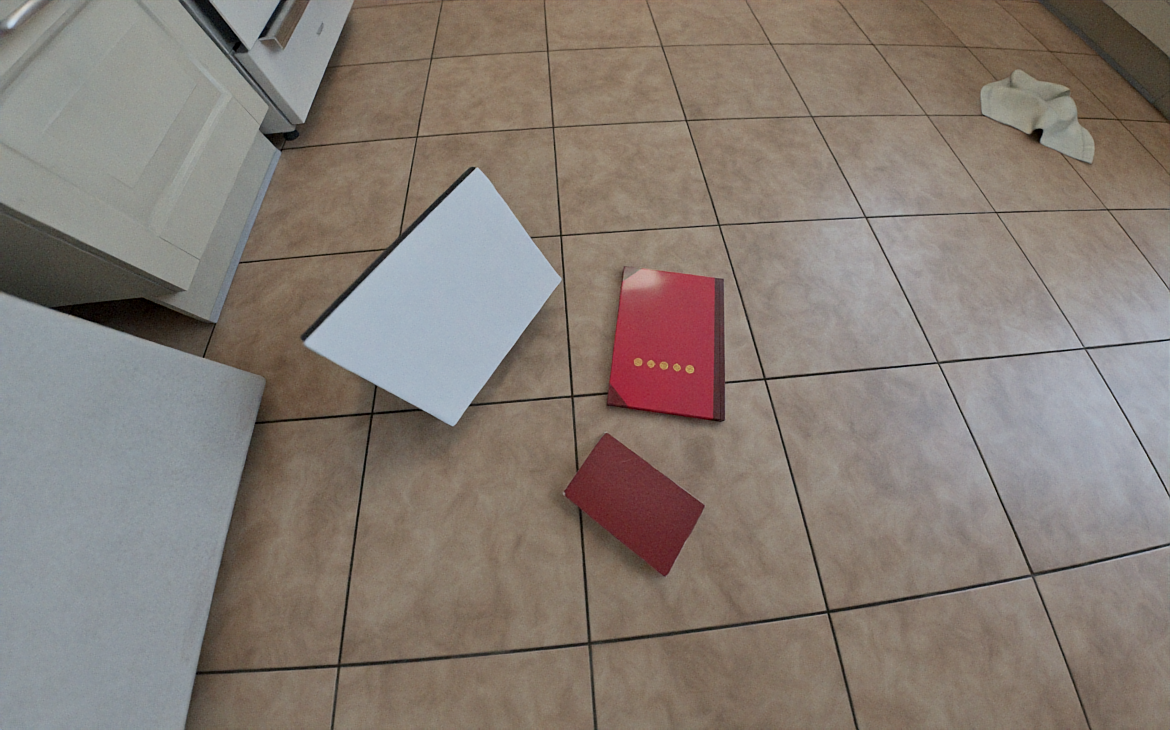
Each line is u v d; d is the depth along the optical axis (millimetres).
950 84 846
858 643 407
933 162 730
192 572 369
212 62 533
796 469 487
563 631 415
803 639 410
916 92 829
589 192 687
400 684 394
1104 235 658
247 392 459
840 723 377
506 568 441
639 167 714
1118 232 662
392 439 503
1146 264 631
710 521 461
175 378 372
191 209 495
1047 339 565
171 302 510
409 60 870
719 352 539
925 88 836
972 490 473
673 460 492
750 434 505
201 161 512
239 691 388
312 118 782
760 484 479
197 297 549
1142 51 849
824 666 399
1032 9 1034
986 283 608
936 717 377
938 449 495
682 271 615
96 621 285
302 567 439
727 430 508
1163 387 531
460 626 416
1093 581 426
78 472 286
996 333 569
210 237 576
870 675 394
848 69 861
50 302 466
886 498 471
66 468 278
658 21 940
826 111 791
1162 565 429
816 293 598
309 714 381
